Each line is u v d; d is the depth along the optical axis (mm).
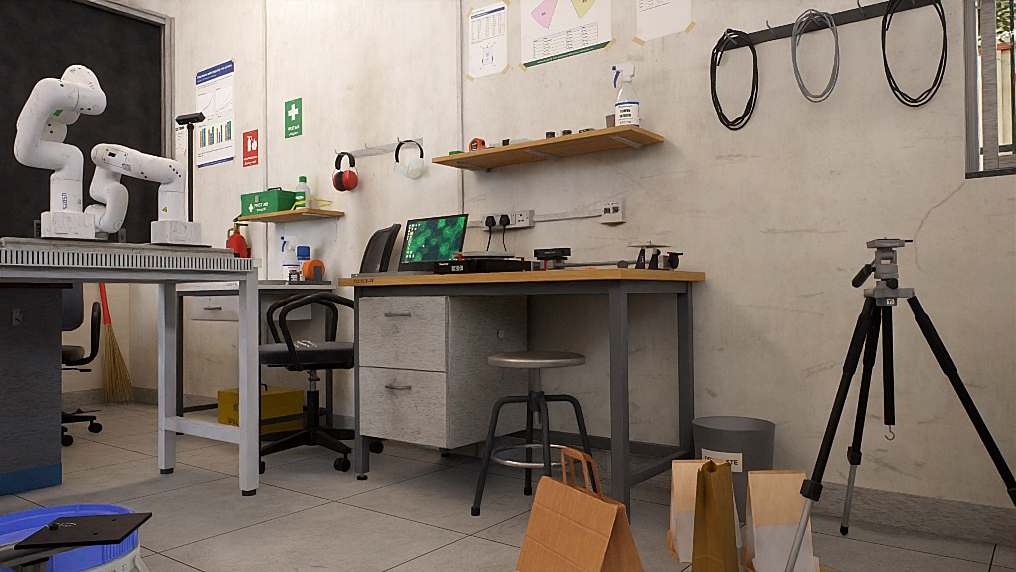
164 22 2892
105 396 4599
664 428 2569
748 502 1784
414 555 1914
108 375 4641
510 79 3003
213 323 4354
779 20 2340
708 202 2478
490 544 1992
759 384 2367
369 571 1806
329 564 1857
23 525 1413
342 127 3650
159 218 2355
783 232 2326
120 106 2809
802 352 2287
